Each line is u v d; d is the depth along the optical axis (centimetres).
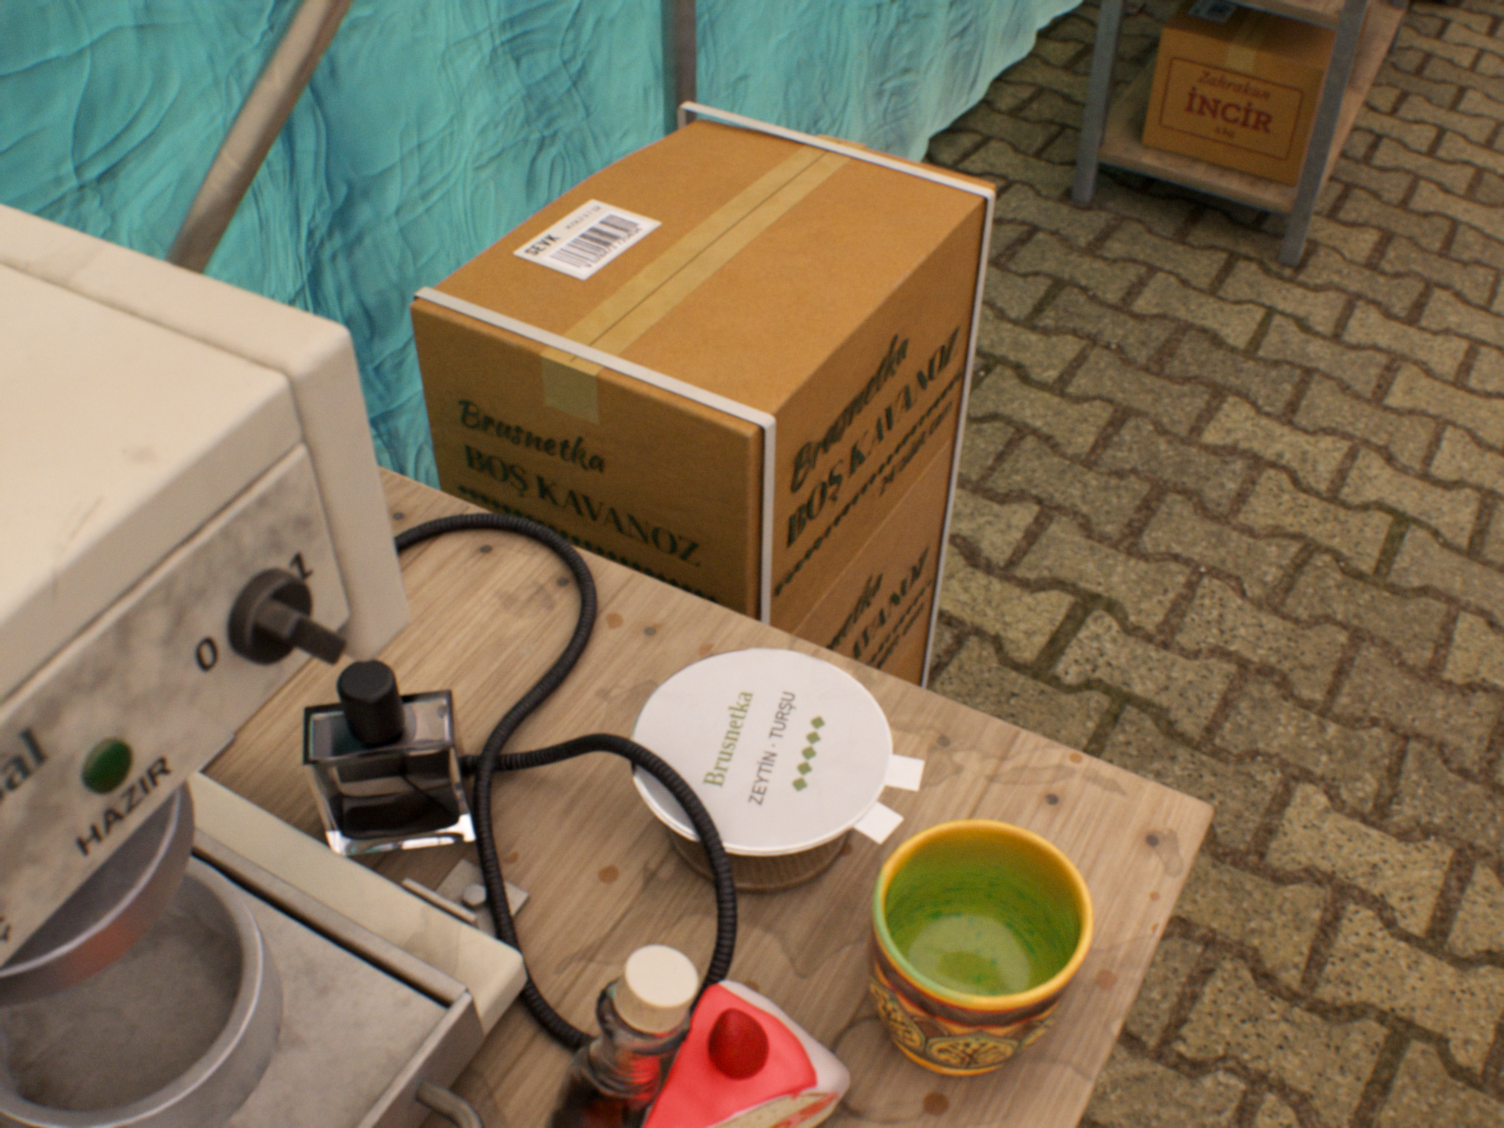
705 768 66.8
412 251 147.4
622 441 103.5
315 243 138.2
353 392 41.5
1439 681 183.9
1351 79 288.5
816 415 104.6
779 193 118.7
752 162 123.1
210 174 41.8
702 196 118.5
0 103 100.2
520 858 70.1
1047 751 75.0
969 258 121.3
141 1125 51.6
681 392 99.0
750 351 102.8
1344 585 196.5
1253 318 243.3
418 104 139.4
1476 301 249.6
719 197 118.4
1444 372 233.3
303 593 41.2
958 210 117.2
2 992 43.9
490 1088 61.3
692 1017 56.9
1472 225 269.9
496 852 68.7
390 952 60.5
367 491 43.9
